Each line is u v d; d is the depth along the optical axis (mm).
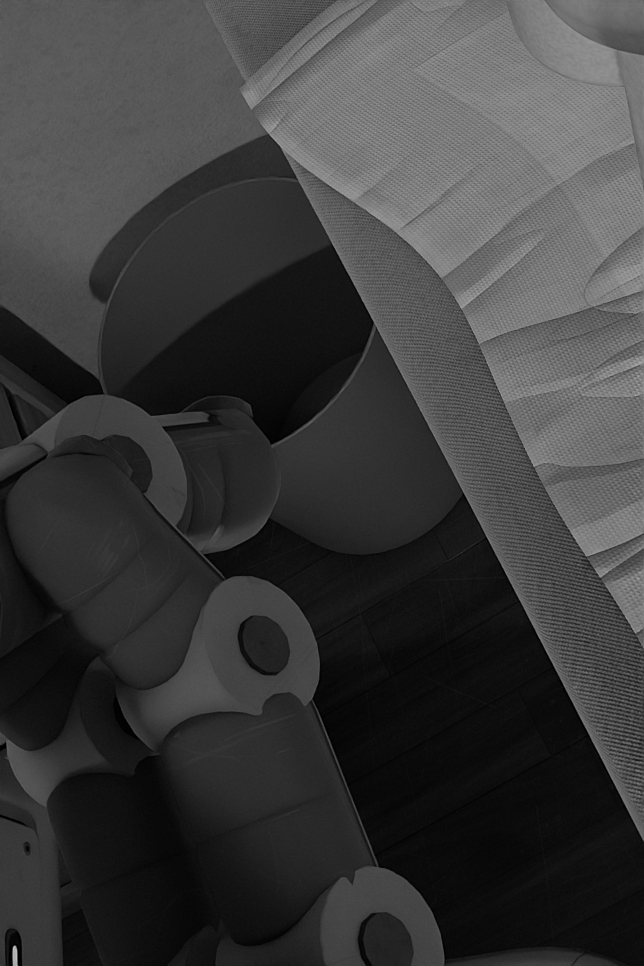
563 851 1292
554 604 420
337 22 513
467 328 459
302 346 1501
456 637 1396
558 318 444
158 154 1331
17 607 149
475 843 1325
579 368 436
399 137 488
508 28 487
